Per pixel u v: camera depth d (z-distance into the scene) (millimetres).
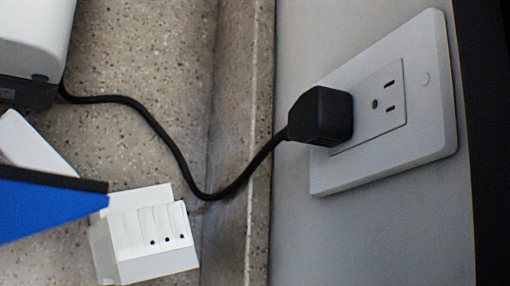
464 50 135
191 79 487
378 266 261
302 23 390
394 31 269
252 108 398
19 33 309
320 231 318
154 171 448
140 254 339
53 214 71
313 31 372
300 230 340
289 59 400
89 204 78
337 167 296
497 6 126
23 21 312
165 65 481
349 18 330
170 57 485
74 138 430
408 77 252
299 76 380
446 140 223
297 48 390
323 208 320
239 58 439
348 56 324
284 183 372
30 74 353
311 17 378
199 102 483
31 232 68
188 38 498
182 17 502
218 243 410
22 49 317
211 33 509
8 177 65
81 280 398
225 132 438
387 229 261
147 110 454
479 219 120
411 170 253
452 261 216
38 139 350
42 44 316
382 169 259
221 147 441
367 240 274
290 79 392
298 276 331
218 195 408
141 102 462
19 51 320
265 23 424
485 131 124
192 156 465
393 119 256
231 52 459
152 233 348
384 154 259
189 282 430
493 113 122
